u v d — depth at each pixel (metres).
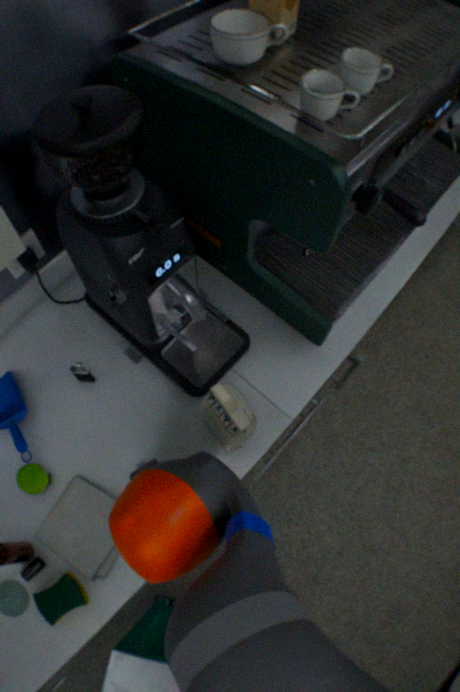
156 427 0.856
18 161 0.675
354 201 0.586
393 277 0.989
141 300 0.700
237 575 0.358
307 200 0.575
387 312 1.991
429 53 0.637
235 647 0.297
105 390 0.885
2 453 0.833
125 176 0.635
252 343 0.924
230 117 0.551
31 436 0.847
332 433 1.774
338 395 1.836
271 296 0.856
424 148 1.021
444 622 1.465
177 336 0.782
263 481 1.701
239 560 0.377
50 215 0.823
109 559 0.751
